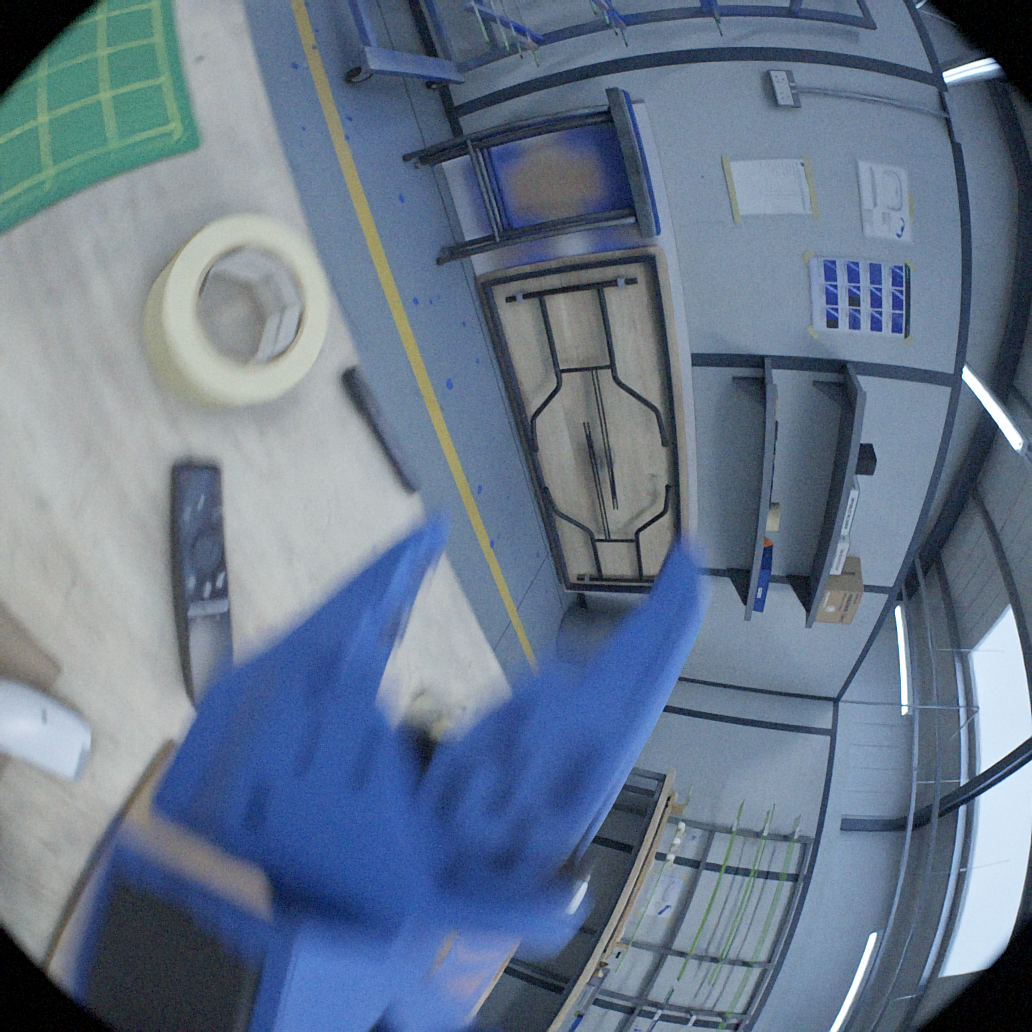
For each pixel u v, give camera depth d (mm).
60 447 162
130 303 186
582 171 1312
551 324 1738
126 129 131
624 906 1668
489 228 1554
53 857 111
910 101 573
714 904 1815
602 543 2425
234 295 251
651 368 1729
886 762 3772
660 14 748
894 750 3832
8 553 133
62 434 162
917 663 4550
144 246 182
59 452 162
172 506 229
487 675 598
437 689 501
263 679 61
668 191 1298
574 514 2353
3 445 127
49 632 156
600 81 1087
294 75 772
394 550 106
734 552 2220
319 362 327
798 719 2601
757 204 1178
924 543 4960
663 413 1840
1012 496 2950
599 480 2074
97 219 145
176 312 182
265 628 303
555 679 60
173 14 96
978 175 1803
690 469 1989
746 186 1152
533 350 1837
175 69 134
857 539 1803
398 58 900
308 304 259
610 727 52
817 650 2366
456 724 60
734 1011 1144
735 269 1382
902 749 3779
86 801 154
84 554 181
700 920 1759
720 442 1877
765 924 1536
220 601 248
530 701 55
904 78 516
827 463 1672
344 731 50
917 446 1387
